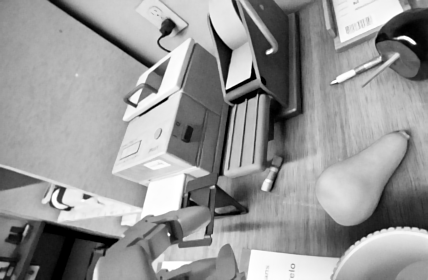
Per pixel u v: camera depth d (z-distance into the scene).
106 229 1.198
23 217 1.720
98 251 2.010
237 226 0.377
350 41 0.399
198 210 0.229
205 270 0.227
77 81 0.531
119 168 0.459
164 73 0.489
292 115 0.404
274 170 0.373
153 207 0.446
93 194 0.493
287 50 0.468
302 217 0.321
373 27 0.380
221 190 0.353
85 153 0.502
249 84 0.372
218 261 0.188
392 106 0.317
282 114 0.405
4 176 0.932
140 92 0.534
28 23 0.474
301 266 0.287
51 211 1.032
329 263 0.270
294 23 0.507
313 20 0.505
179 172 0.445
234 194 0.412
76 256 2.166
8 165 0.388
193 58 0.485
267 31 0.368
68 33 0.540
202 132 0.448
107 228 1.204
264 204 0.367
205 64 0.507
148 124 0.463
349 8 0.435
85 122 0.521
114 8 0.581
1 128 0.394
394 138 0.265
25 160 0.411
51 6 0.522
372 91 0.346
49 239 2.042
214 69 0.525
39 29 0.490
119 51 0.641
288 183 0.360
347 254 0.165
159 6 0.573
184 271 0.219
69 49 0.533
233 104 0.404
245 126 0.358
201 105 0.466
